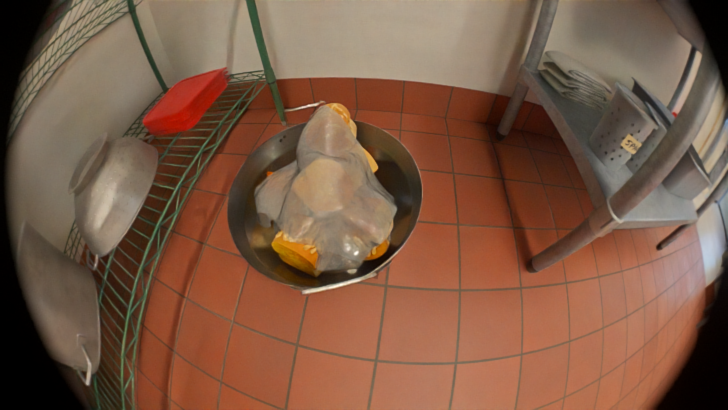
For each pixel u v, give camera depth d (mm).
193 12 466
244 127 753
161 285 387
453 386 289
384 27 535
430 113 749
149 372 219
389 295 417
